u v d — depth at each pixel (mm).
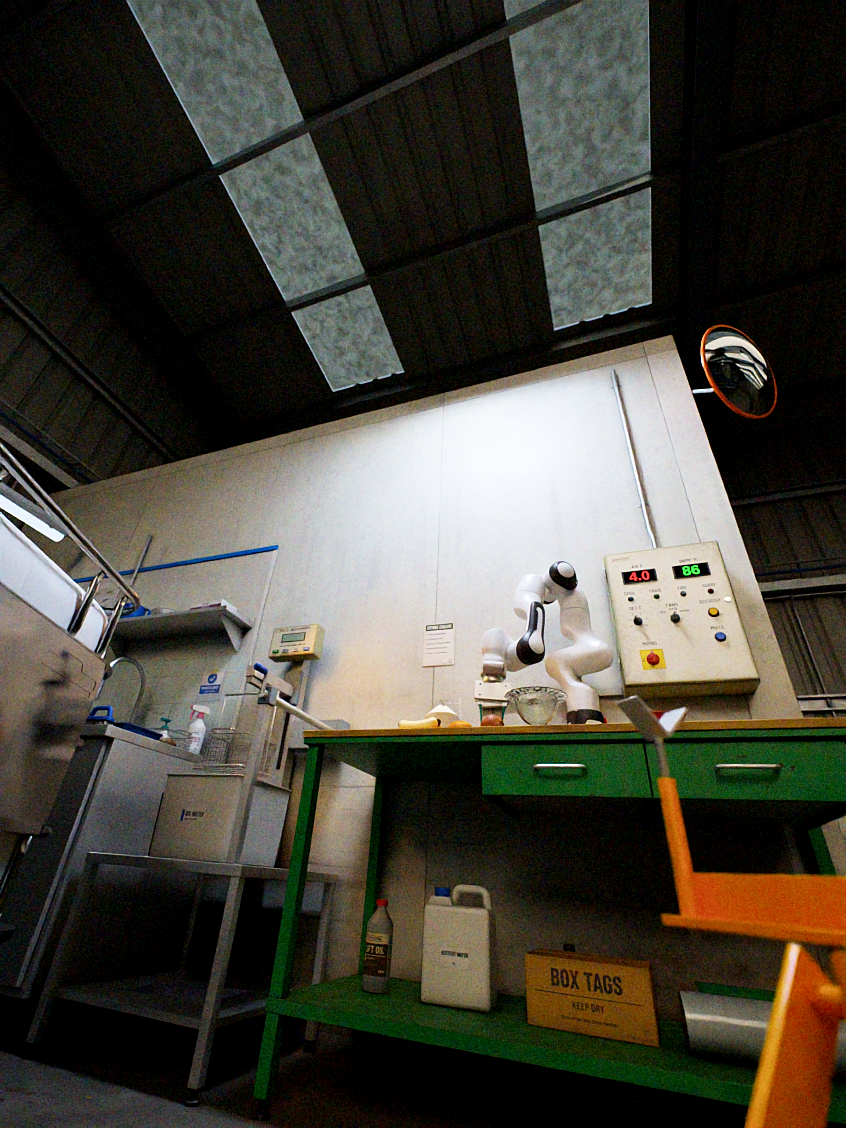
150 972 1898
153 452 5922
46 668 1221
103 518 3963
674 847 505
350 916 1890
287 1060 1585
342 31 4112
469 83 4253
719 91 3729
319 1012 1252
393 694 2294
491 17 3943
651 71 4067
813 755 1164
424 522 2754
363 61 4225
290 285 5759
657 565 2000
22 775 1164
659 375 2688
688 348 5218
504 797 1473
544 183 4748
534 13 3782
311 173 4906
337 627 2602
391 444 3182
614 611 1968
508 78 4200
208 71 4412
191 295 5953
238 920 2029
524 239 5100
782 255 4939
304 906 1967
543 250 5183
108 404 5430
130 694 2875
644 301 5445
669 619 1877
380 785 2035
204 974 1896
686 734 1263
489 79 4241
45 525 3498
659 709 1872
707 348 2259
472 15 3953
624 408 2659
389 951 1516
